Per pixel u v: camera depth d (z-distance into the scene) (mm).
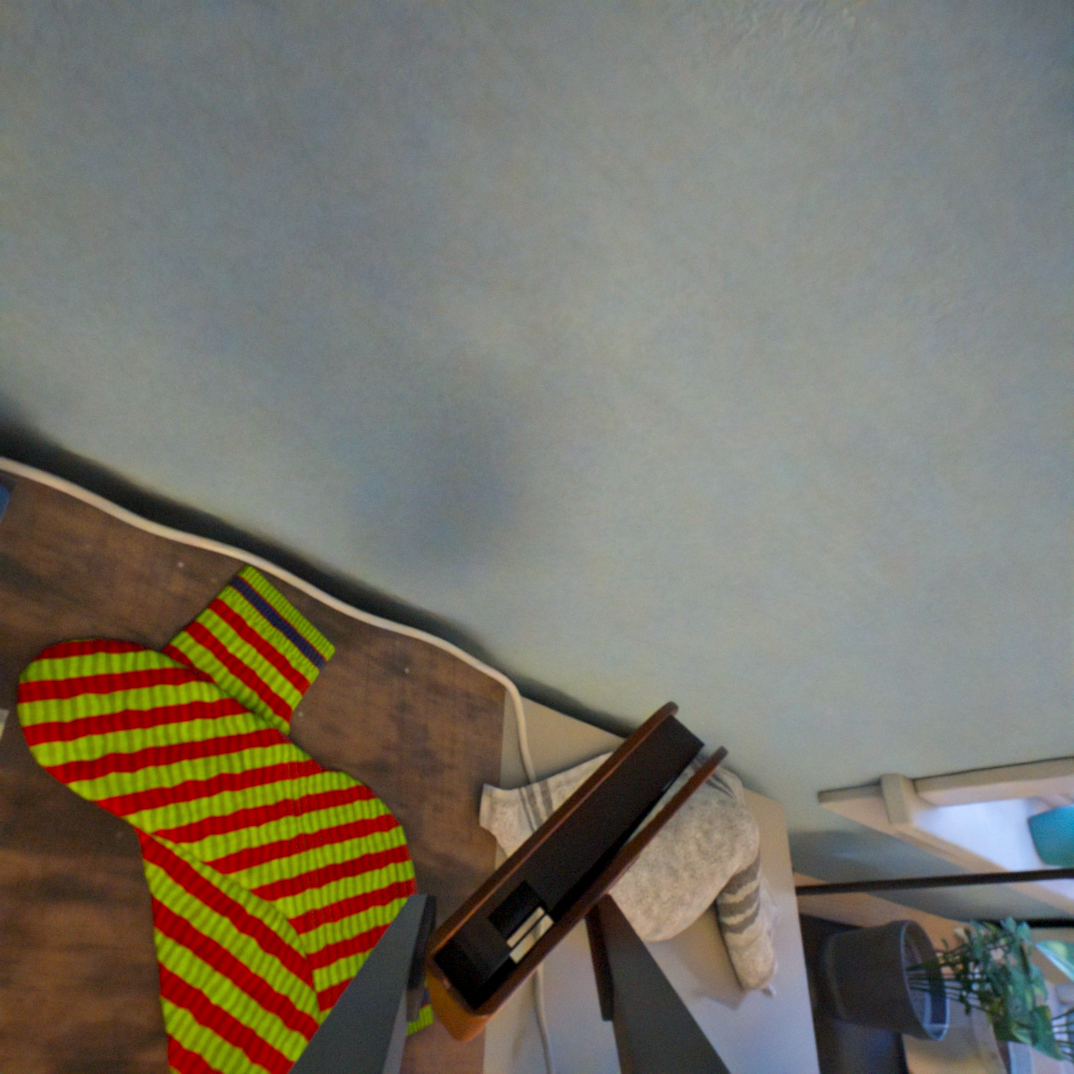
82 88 205
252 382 298
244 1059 297
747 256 239
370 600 453
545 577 420
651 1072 109
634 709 590
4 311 273
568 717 546
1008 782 658
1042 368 273
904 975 781
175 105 207
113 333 280
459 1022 157
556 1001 449
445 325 269
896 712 570
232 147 217
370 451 332
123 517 337
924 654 481
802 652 487
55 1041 260
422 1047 356
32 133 216
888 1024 799
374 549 403
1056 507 343
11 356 293
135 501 374
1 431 332
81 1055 264
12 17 191
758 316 259
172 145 217
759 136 207
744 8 181
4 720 262
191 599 351
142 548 342
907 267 240
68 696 296
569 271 247
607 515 365
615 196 224
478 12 185
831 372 279
